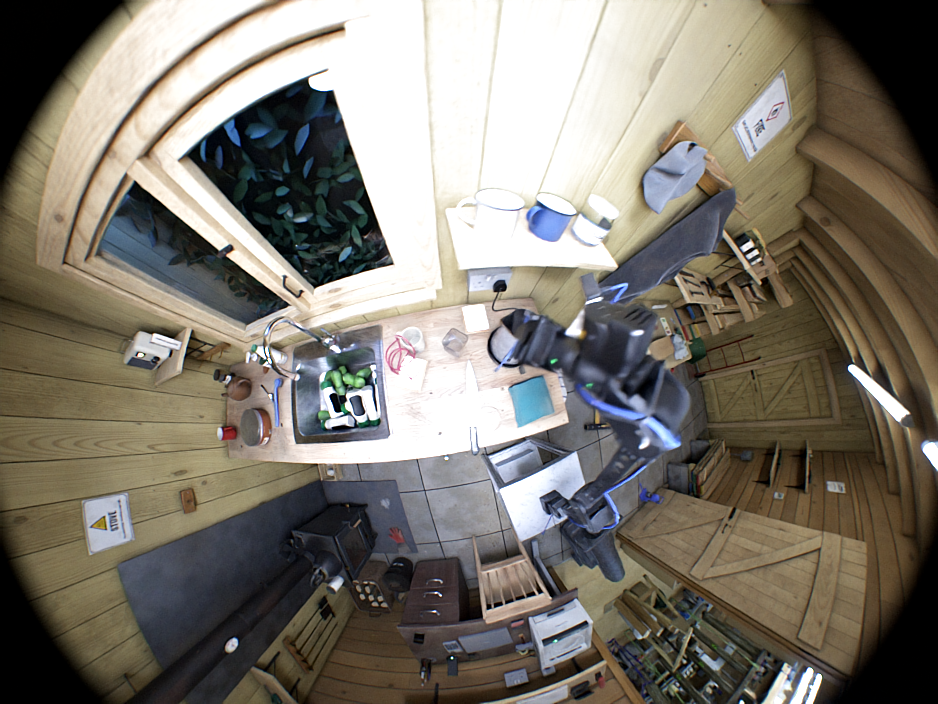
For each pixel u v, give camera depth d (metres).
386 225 0.359
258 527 0.460
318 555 0.558
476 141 0.187
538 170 0.247
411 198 0.277
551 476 0.768
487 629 0.450
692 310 0.908
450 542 1.212
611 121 0.114
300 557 0.518
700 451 1.335
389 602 0.766
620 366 0.134
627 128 0.115
